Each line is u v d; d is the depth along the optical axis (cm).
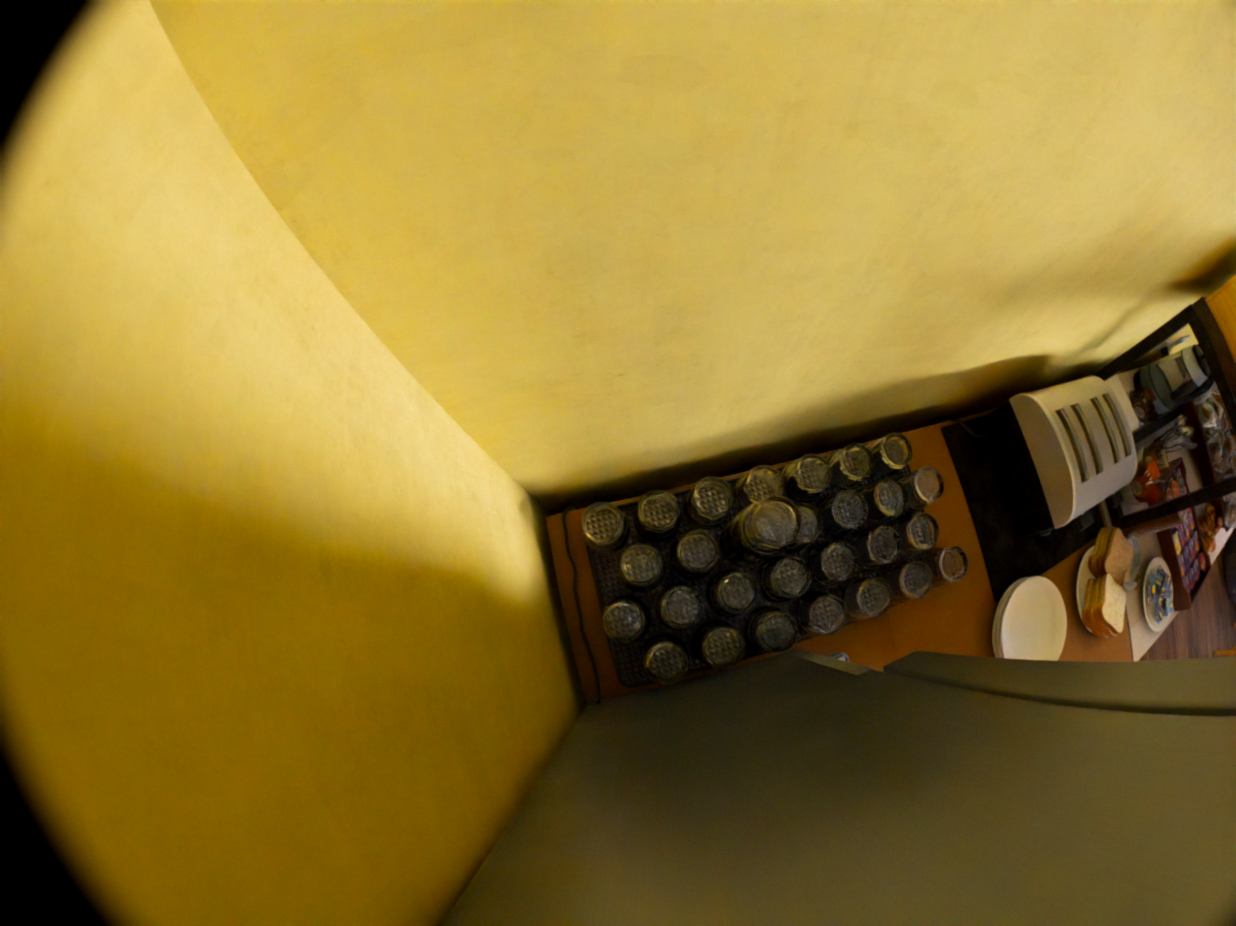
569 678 60.6
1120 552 63.1
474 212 19.5
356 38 8.6
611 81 14.8
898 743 20.5
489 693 30.9
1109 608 58.2
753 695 42.3
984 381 72.1
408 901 10.6
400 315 24.4
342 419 20.0
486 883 13.1
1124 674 13.6
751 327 38.0
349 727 13.6
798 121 18.5
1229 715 5.6
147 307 6.6
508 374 35.1
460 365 31.8
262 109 8.9
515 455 51.6
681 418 54.1
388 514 23.5
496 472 51.3
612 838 17.7
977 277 36.4
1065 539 70.7
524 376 36.1
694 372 43.6
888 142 20.2
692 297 32.0
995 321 47.3
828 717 29.2
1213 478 73.1
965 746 16.7
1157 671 11.6
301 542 14.6
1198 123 12.4
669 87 15.7
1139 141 16.9
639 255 26.4
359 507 20.3
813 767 21.5
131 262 5.5
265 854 5.7
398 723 17.5
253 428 12.5
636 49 13.5
